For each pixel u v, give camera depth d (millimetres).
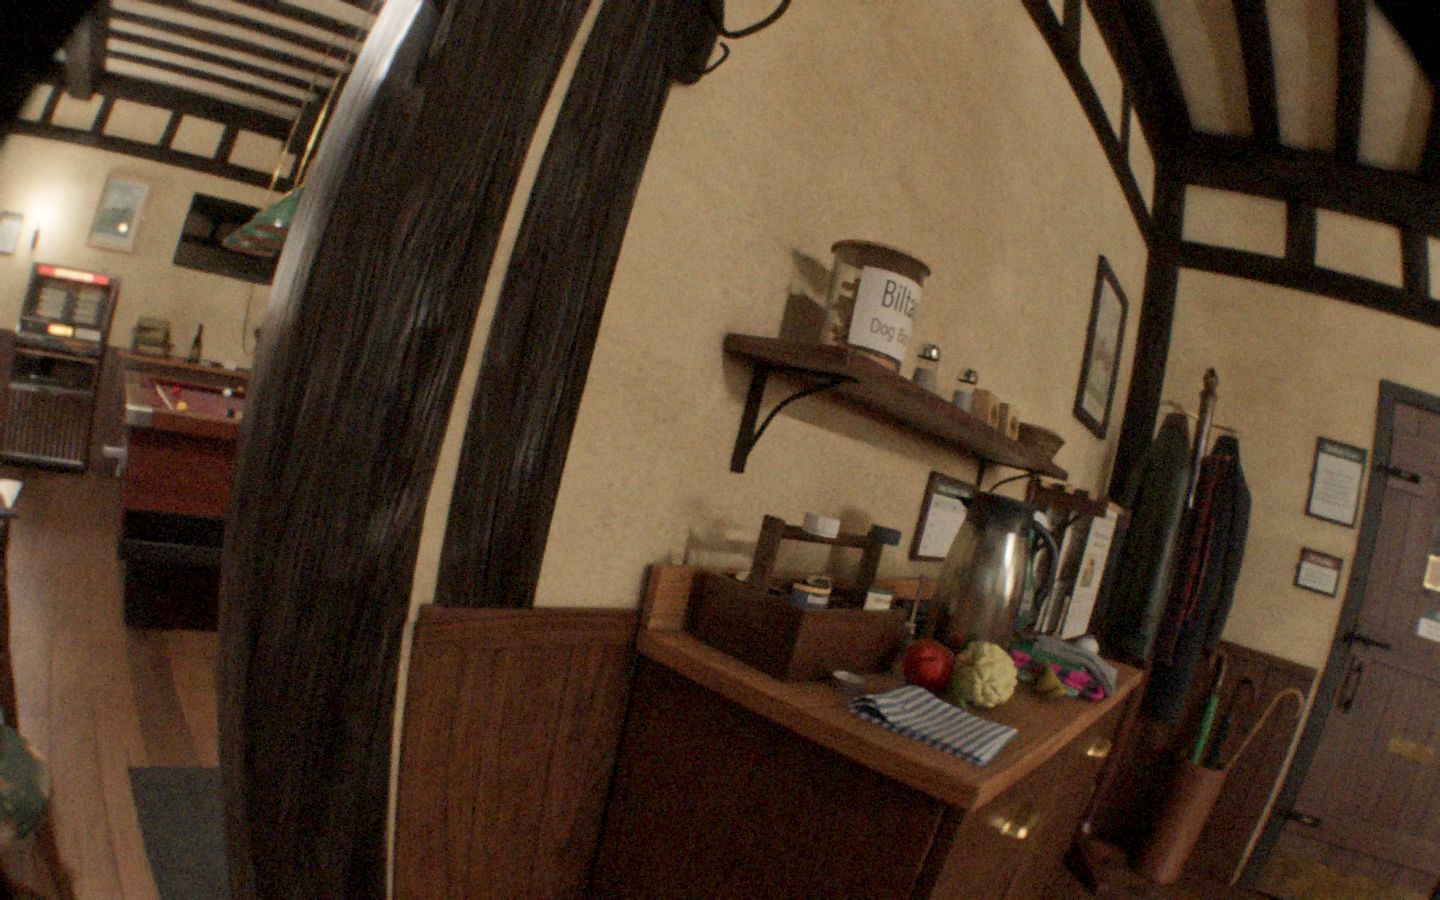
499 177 611
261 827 565
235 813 610
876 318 882
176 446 2062
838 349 797
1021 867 1014
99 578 2315
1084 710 960
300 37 3041
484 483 693
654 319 815
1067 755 991
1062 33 1507
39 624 1706
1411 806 1676
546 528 762
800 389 1040
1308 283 2154
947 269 1282
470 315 634
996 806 730
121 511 1929
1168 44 1895
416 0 509
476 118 572
